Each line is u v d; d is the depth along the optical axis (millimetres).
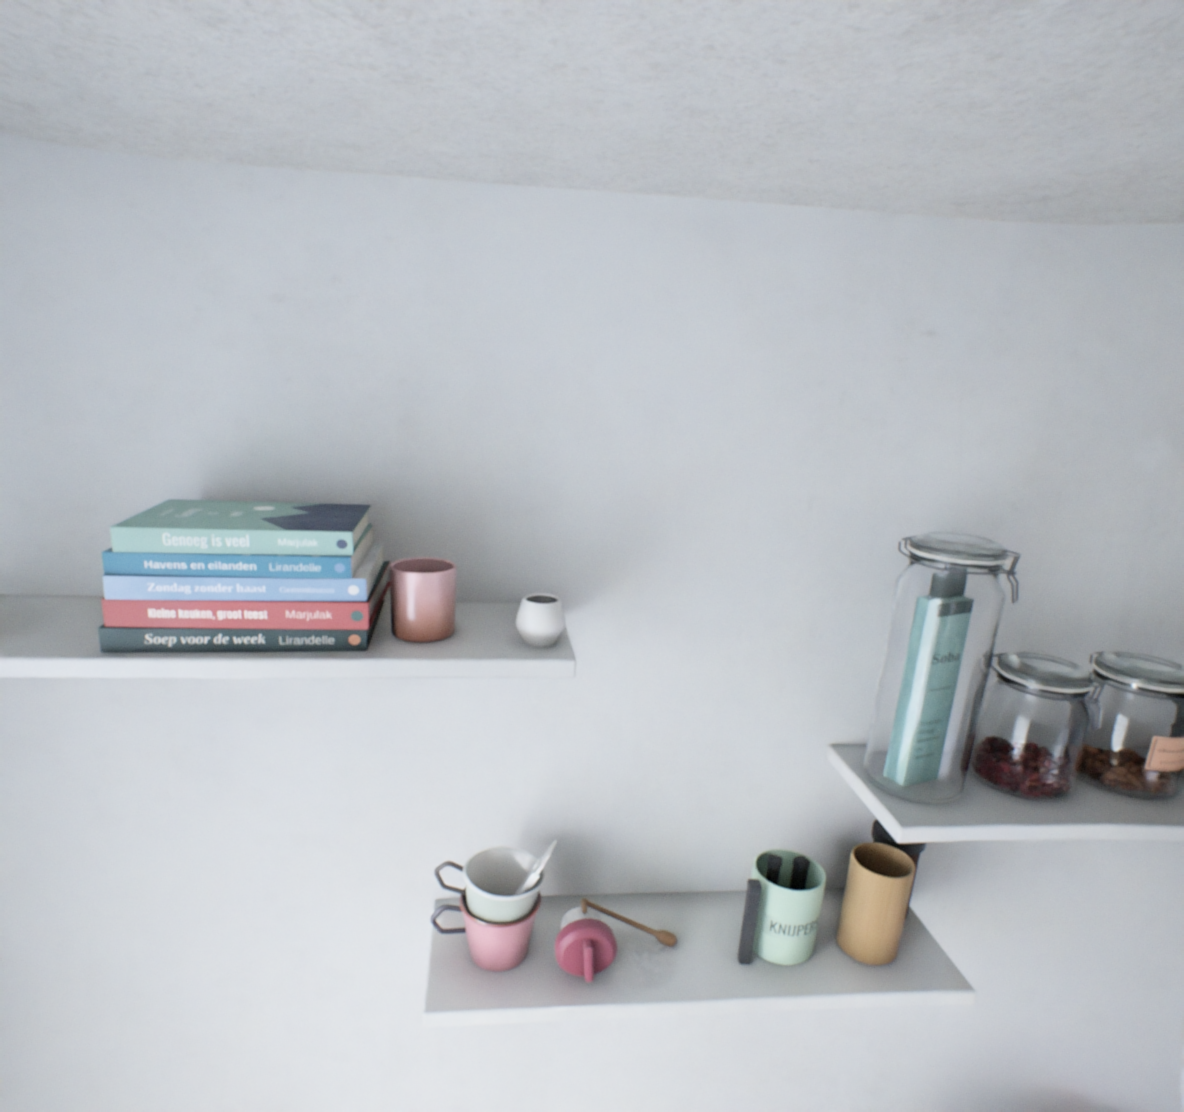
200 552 659
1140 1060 1151
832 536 886
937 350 838
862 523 885
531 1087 1070
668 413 827
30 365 752
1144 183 667
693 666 915
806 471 861
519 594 867
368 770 909
